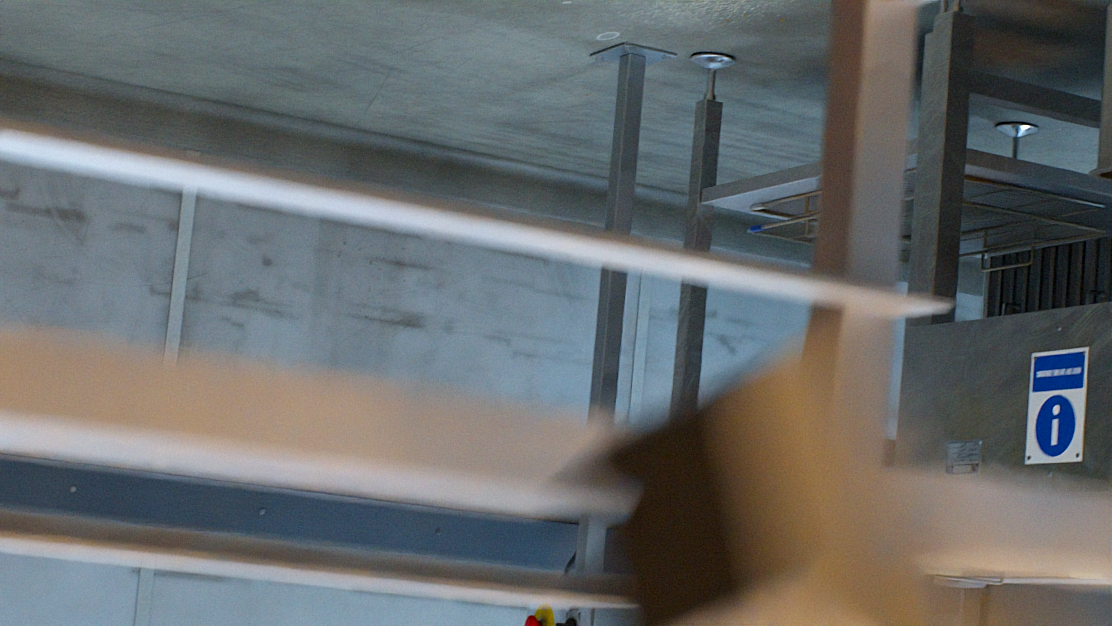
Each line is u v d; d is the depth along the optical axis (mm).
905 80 998
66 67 5654
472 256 6186
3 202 5641
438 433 354
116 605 5691
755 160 5981
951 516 397
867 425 125
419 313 6106
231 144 5903
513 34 5009
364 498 5973
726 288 6527
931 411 4098
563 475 364
